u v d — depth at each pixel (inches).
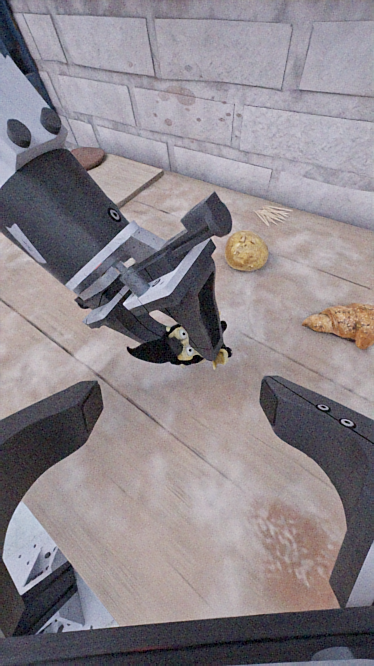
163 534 9.09
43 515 9.63
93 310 7.20
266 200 20.51
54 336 14.24
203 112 18.69
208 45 15.54
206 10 14.50
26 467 3.03
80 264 4.37
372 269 15.60
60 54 22.23
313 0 12.03
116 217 4.59
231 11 13.93
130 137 24.57
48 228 3.98
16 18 22.17
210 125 19.10
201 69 16.70
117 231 4.54
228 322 14.04
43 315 15.15
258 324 13.85
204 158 21.48
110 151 27.72
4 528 2.61
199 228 3.28
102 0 17.27
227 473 10.02
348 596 2.18
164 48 17.07
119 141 25.82
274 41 13.70
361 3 11.33
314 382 11.85
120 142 25.84
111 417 11.52
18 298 16.06
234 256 14.75
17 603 2.21
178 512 9.41
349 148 15.23
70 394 3.79
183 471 10.14
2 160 3.46
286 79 14.67
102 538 9.13
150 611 8.06
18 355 13.68
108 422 11.40
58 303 15.62
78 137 29.13
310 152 16.57
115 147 26.80
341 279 15.30
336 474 3.09
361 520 1.99
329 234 17.69
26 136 3.22
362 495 1.97
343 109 14.20
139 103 21.20
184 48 16.40
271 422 4.01
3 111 3.18
